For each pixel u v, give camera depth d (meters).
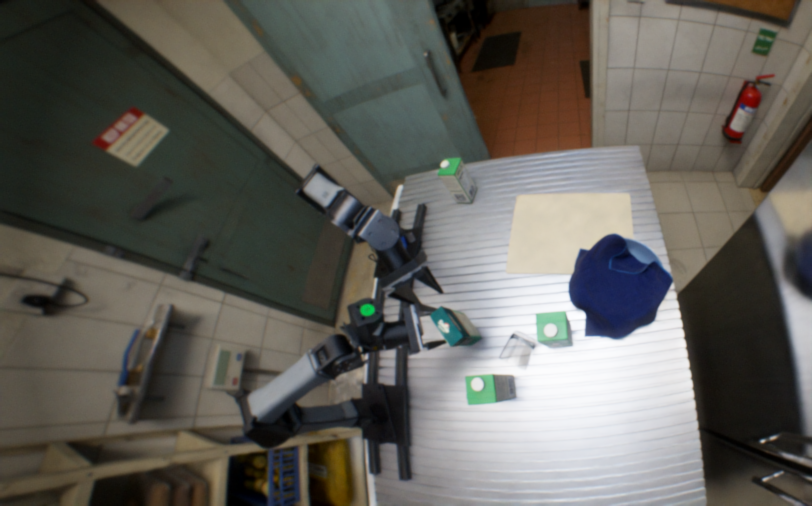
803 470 0.462
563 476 0.629
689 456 0.648
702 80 1.337
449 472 0.614
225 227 0.745
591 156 1.058
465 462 0.631
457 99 1.261
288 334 1.133
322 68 0.826
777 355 0.610
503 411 0.698
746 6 0.883
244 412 0.230
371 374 0.686
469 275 0.870
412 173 1.715
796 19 0.898
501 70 2.803
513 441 0.674
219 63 0.561
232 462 0.561
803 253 0.510
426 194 0.993
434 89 1.167
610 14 0.982
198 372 0.548
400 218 0.947
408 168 1.663
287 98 0.906
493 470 0.636
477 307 0.816
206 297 0.636
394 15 0.749
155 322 0.388
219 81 0.587
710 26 1.020
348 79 0.941
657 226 0.932
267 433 0.253
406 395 0.693
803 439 0.473
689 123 1.655
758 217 0.673
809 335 0.494
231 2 0.391
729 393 0.869
